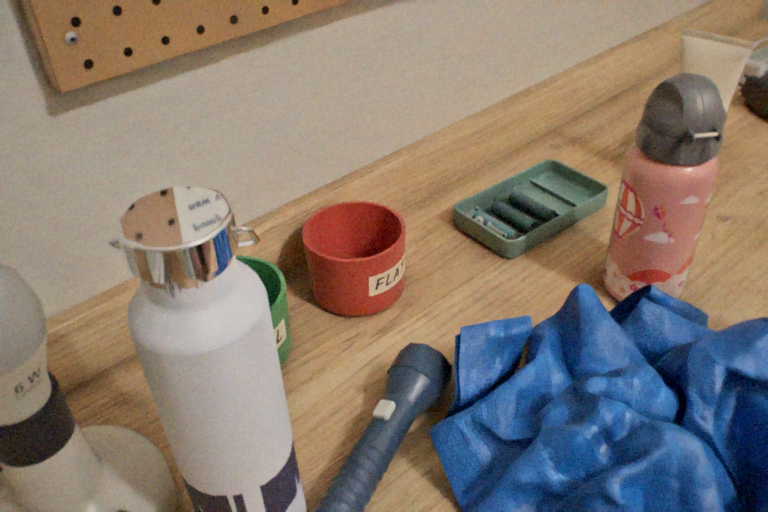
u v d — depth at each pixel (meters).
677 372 0.427
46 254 0.481
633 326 0.494
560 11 0.754
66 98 0.443
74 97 0.446
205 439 0.329
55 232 0.478
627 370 0.416
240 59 0.515
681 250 0.530
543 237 0.640
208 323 0.294
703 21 0.955
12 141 0.432
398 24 0.605
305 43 0.548
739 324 0.429
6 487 0.420
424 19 0.623
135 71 0.466
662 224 0.515
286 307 0.521
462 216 0.653
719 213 0.675
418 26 0.622
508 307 0.581
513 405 0.436
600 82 0.842
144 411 0.507
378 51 0.603
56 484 0.380
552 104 0.793
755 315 0.563
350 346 0.551
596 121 0.830
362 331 0.564
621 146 0.782
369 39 0.590
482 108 0.738
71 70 0.414
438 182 0.714
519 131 0.772
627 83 0.888
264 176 0.580
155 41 0.441
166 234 0.277
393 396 0.470
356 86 0.604
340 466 0.464
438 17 0.634
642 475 0.369
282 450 0.363
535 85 0.775
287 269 0.622
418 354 0.485
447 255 0.638
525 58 0.749
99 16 0.411
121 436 0.452
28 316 0.327
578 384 0.420
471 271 0.619
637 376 0.407
